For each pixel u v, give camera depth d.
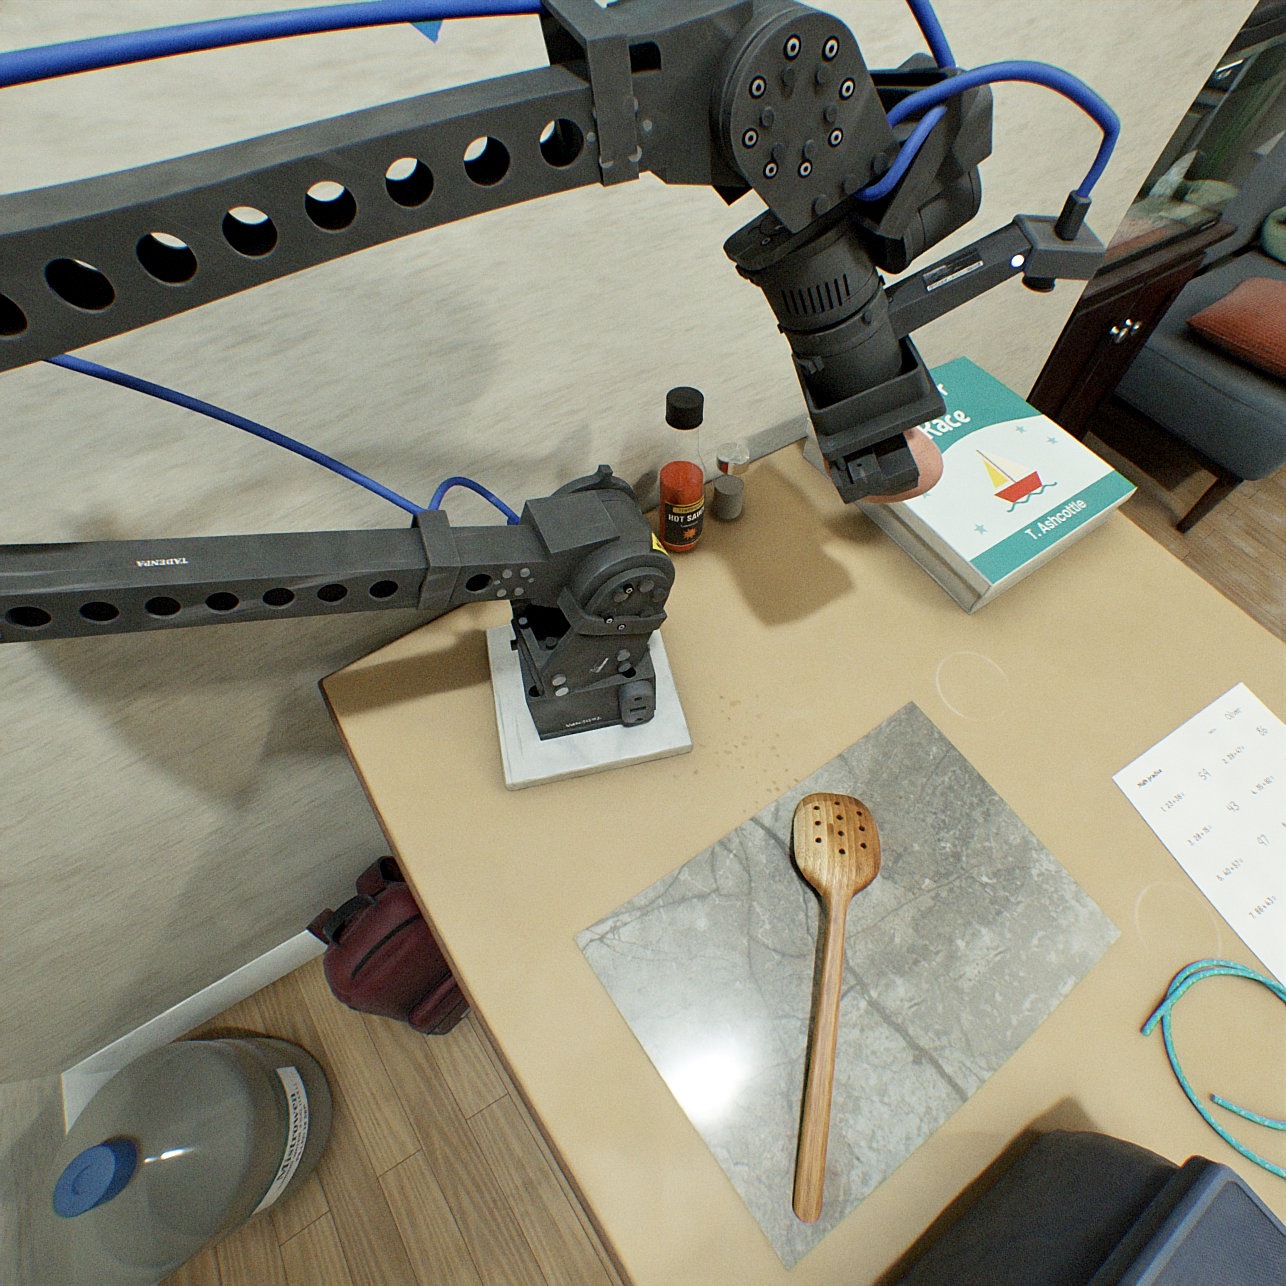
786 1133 0.380
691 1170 0.371
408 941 0.816
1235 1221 0.253
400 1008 0.882
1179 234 1.052
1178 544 1.604
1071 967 0.429
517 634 0.479
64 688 0.432
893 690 0.557
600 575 0.382
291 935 0.985
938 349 0.801
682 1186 0.366
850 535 0.652
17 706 0.418
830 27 0.183
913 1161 0.370
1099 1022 0.409
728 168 0.225
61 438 0.321
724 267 0.510
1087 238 0.261
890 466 0.338
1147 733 0.531
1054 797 0.502
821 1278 0.339
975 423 0.670
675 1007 0.424
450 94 0.189
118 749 0.504
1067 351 1.093
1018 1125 0.378
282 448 0.410
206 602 0.303
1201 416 1.366
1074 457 0.646
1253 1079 0.388
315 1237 0.856
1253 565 1.567
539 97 0.182
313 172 0.173
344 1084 0.968
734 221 0.478
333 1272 0.835
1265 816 0.486
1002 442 0.654
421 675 0.566
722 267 0.509
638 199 0.420
